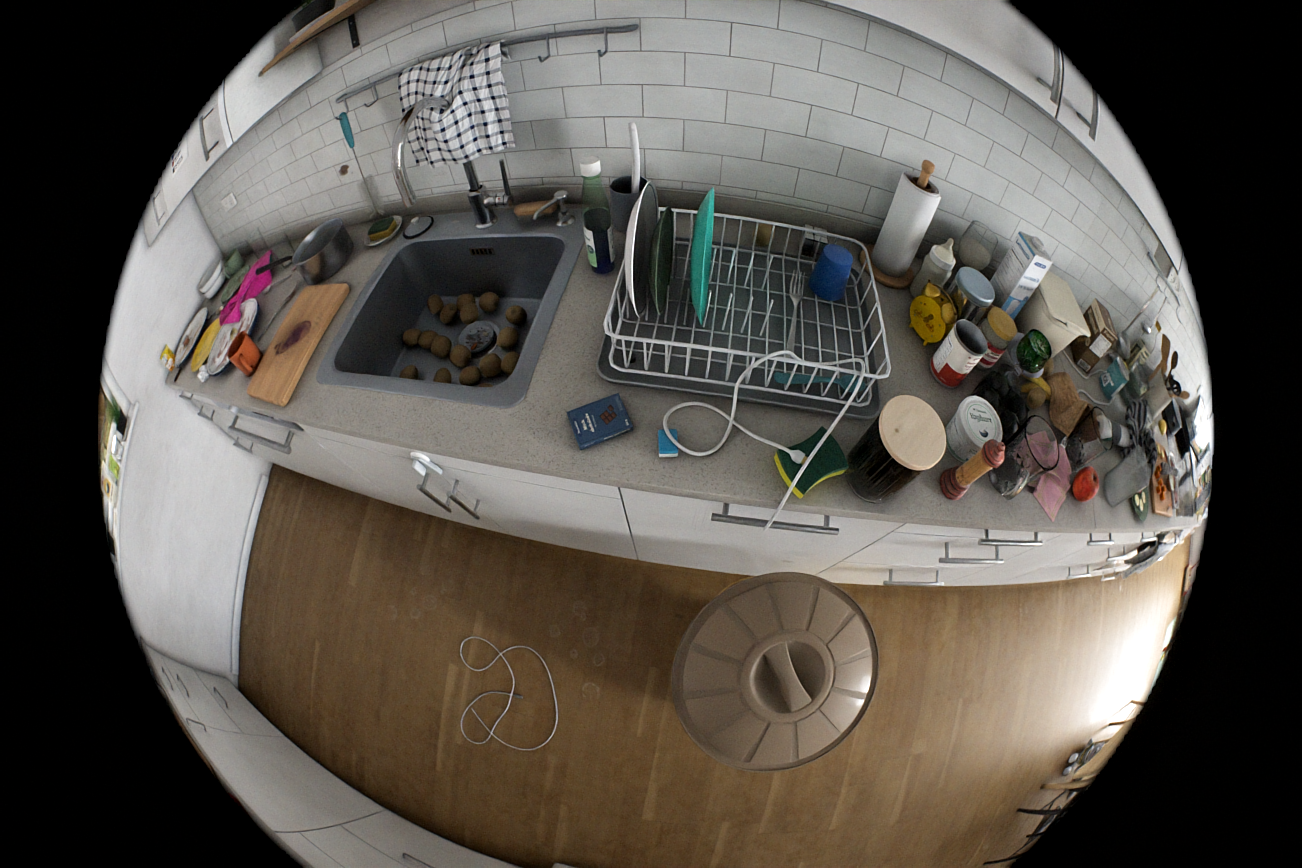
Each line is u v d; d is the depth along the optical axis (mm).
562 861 923
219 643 1006
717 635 854
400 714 1160
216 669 907
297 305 787
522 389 673
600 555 1450
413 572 1409
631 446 631
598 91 628
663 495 729
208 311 893
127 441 495
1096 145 169
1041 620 1214
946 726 1090
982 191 603
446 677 1245
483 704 1210
